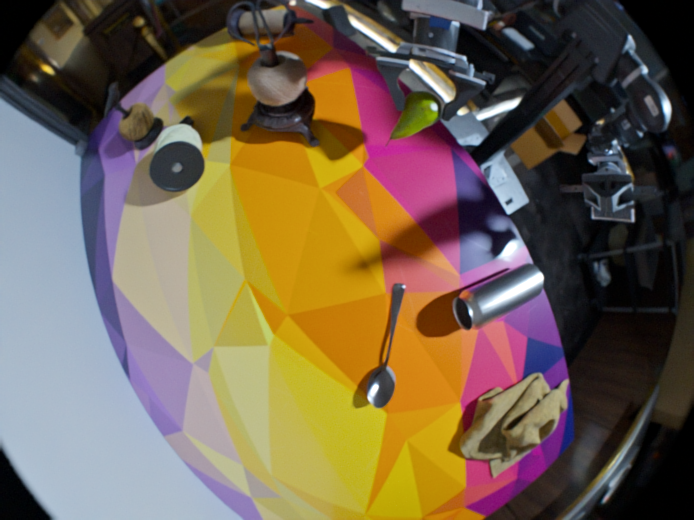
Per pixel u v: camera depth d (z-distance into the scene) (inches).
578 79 7.74
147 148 15.63
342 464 13.17
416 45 7.97
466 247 14.67
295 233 14.77
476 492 12.43
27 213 7.11
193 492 10.90
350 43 16.64
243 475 12.94
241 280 14.49
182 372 13.83
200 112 15.87
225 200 15.01
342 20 47.82
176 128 12.30
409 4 5.31
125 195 15.21
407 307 14.31
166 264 14.60
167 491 8.88
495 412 12.03
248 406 13.65
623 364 22.44
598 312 43.59
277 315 14.28
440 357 13.97
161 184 12.65
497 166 29.28
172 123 15.84
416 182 15.10
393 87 10.16
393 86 10.12
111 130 16.13
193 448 13.13
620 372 21.94
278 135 15.48
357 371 13.93
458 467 12.93
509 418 11.86
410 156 15.30
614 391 20.25
